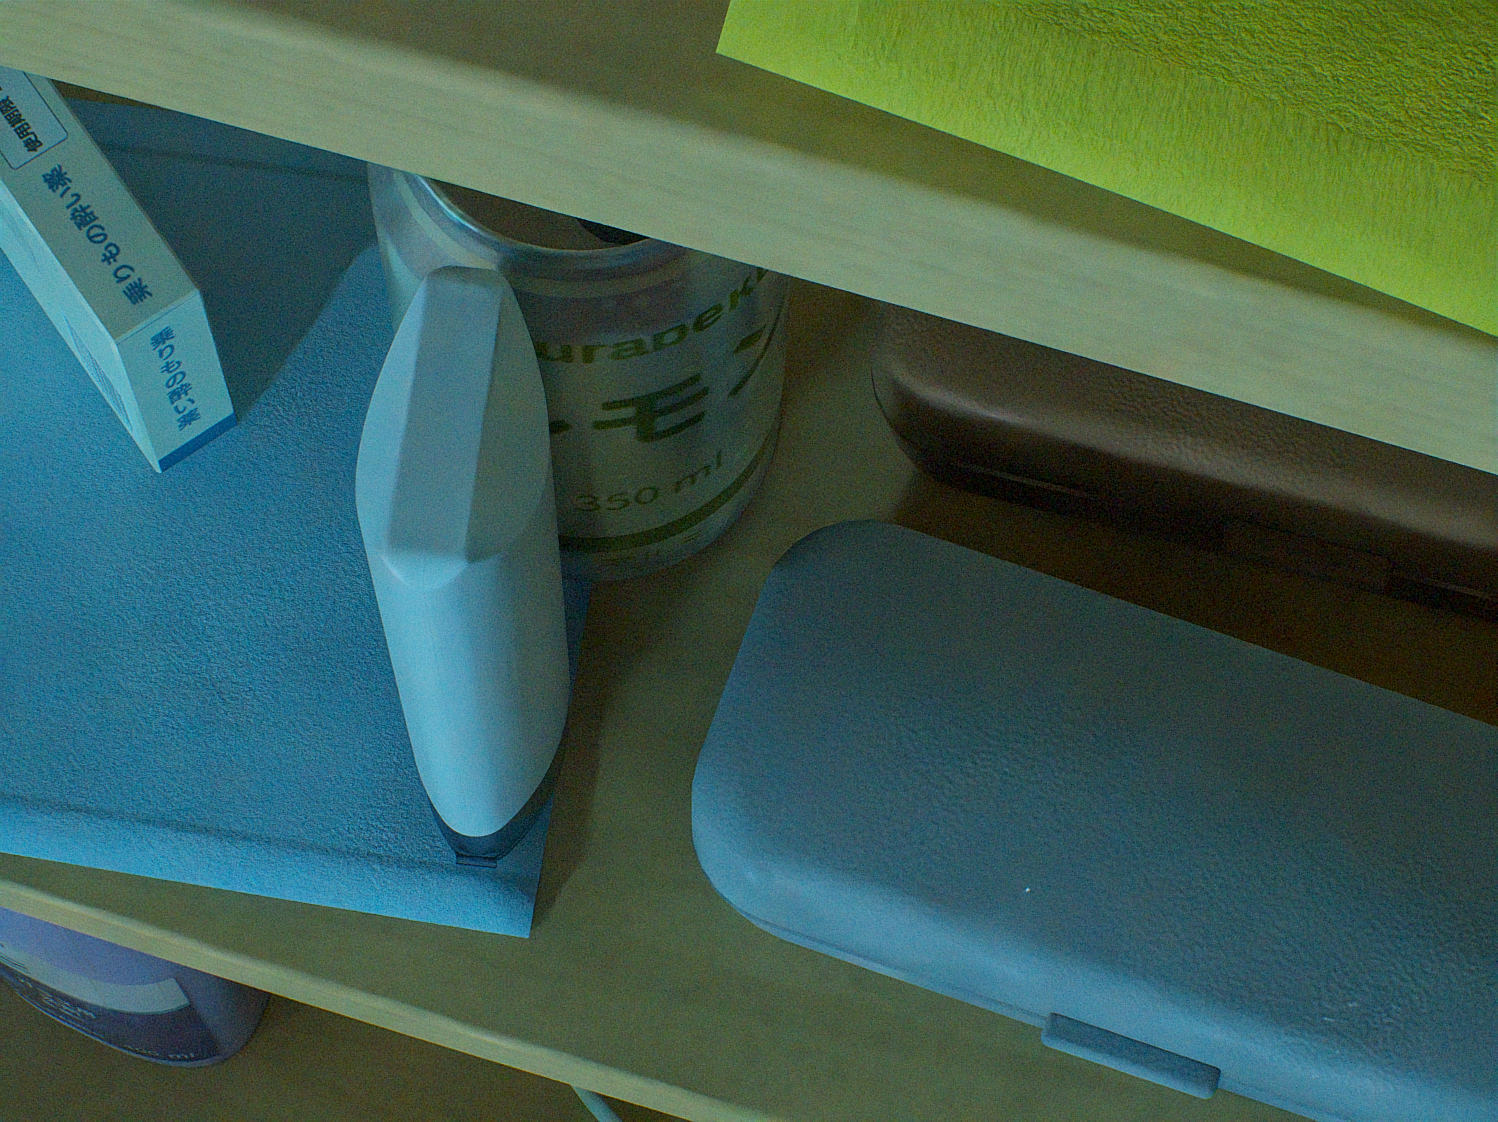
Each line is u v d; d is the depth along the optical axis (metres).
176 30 0.236
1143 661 0.508
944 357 0.529
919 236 0.232
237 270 0.581
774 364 0.512
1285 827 0.498
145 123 0.593
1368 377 0.231
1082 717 0.504
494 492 0.425
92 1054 0.870
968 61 0.220
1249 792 0.500
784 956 0.536
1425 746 0.504
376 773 0.544
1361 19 0.221
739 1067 0.528
